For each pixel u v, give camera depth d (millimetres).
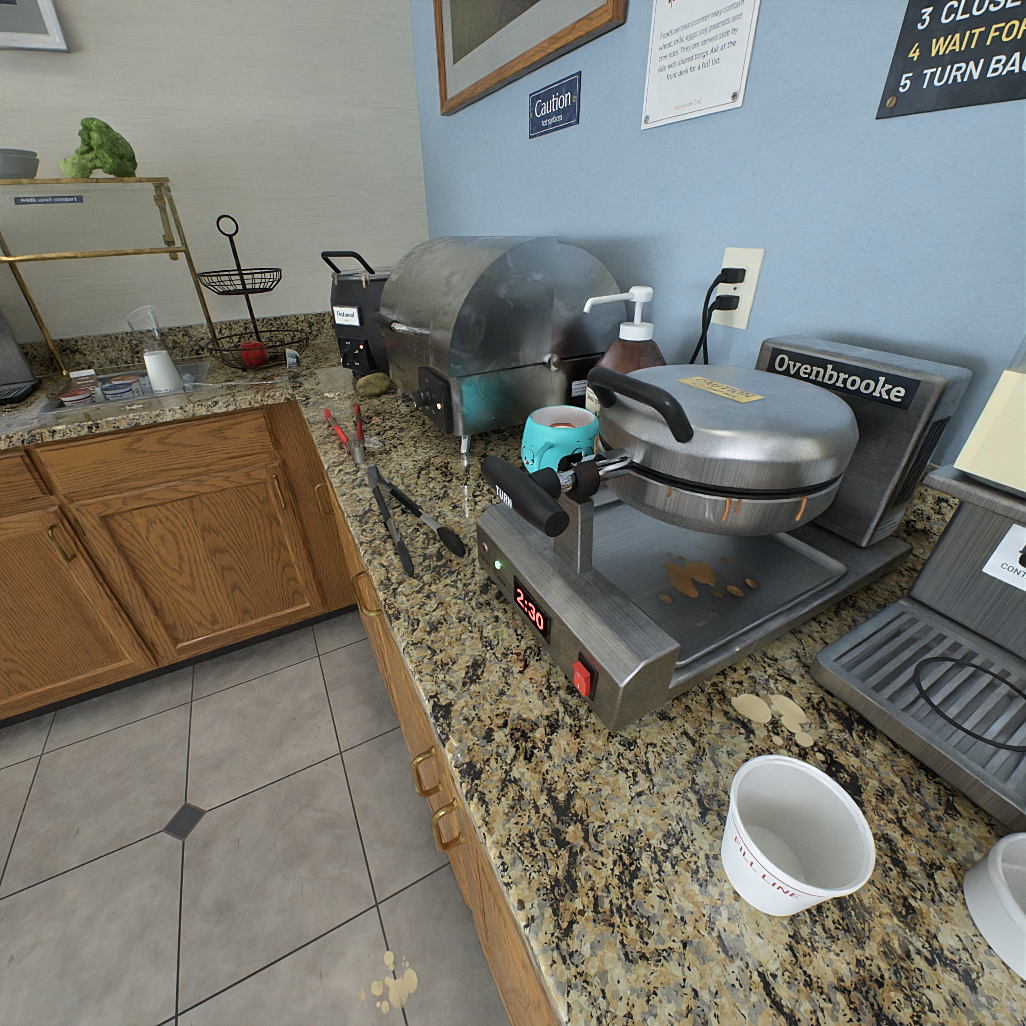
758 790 289
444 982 876
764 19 571
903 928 256
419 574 542
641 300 692
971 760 306
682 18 661
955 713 337
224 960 901
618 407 399
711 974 243
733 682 407
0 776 1217
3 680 1198
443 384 735
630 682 322
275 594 1474
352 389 1185
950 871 279
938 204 477
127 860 1052
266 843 1088
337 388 1195
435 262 828
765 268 664
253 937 934
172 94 1256
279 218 1512
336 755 1279
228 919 960
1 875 1017
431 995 860
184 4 1183
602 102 844
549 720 378
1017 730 323
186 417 1109
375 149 1545
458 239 881
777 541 523
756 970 244
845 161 541
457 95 1243
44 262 1292
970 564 393
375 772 1237
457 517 649
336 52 1378
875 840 296
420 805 1164
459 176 1415
